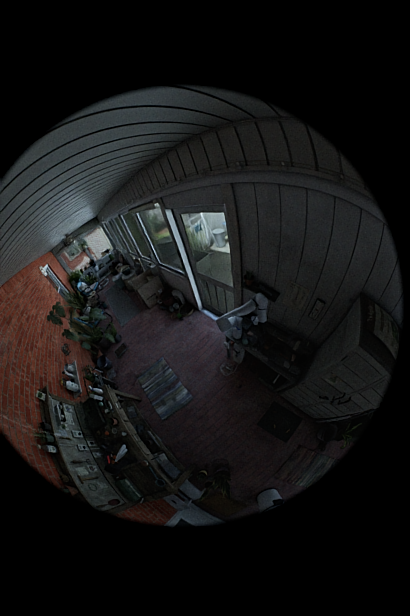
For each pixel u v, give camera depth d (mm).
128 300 4009
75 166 329
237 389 1748
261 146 327
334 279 568
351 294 473
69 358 1872
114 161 551
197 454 1210
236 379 1855
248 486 570
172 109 143
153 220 2045
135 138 341
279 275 998
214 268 1851
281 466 634
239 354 1671
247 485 591
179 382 2081
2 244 301
